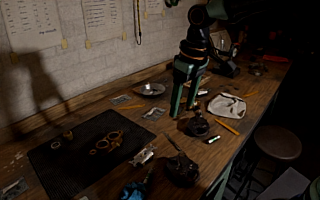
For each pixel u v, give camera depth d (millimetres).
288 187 498
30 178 489
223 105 837
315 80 3247
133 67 1062
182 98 896
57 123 748
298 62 3551
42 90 712
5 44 550
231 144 619
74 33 743
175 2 1086
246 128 691
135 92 984
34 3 578
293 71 3675
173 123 738
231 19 307
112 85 966
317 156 1588
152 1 1000
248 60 1436
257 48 1629
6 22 528
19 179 478
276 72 1204
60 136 667
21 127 663
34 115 697
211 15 314
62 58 739
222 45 1128
